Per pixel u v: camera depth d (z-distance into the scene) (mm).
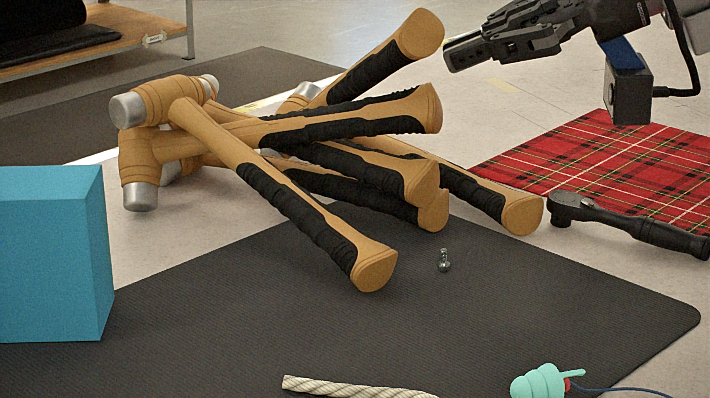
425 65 1516
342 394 781
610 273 969
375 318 888
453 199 1109
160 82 1044
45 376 807
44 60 4125
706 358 844
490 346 852
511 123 1311
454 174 1089
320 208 950
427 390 796
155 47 4790
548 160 1202
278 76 4419
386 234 1028
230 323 879
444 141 1255
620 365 829
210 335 862
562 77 1474
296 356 836
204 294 921
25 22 4325
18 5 4313
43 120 3934
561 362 832
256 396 787
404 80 1455
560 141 1254
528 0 996
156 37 4460
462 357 837
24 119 3942
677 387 808
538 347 851
